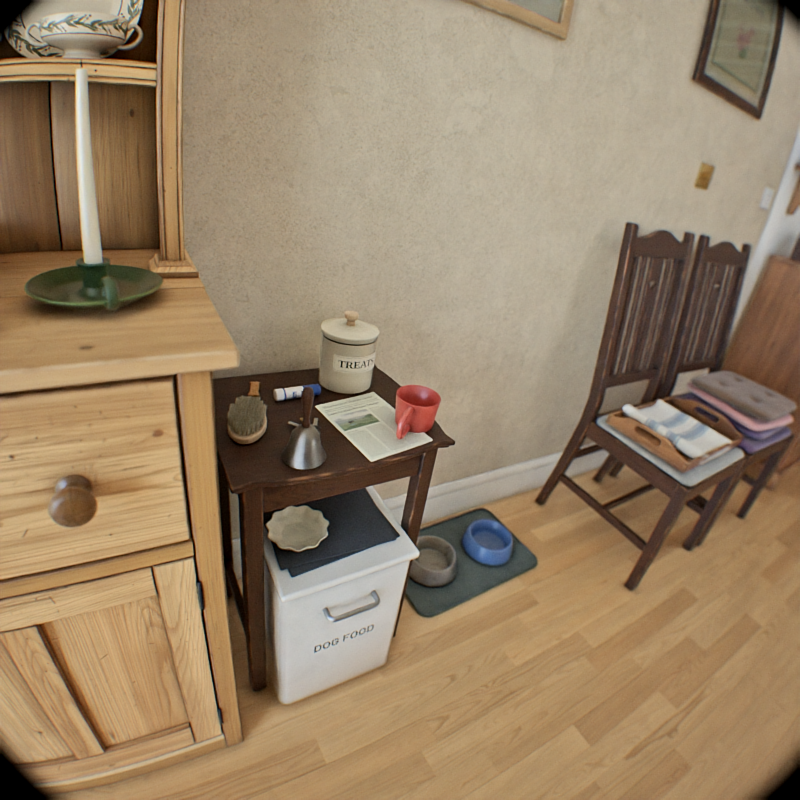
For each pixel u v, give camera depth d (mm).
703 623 1441
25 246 706
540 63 1054
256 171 877
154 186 768
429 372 1362
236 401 874
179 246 687
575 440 1677
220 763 918
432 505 1658
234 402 941
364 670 1147
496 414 1619
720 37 1279
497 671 1221
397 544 994
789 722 1124
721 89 1374
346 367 1008
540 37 1020
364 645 1084
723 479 1517
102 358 446
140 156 734
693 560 1706
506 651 1280
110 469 527
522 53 1020
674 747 1068
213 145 817
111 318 531
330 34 816
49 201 695
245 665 1129
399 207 1064
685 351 1834
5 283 582
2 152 626
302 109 861
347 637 1028
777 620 1475
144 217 783
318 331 1114
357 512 1049
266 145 862
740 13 1270
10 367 404
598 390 1568
